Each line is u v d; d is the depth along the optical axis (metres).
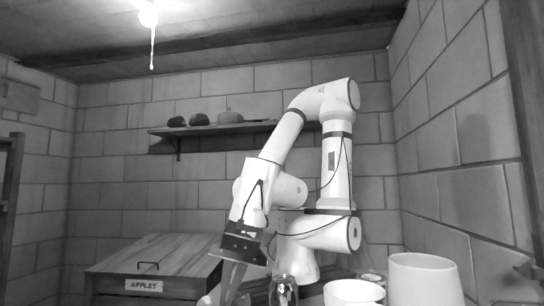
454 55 0.823
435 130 0.994
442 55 0.906
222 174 1.807
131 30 1.454
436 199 1.014
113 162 1.997
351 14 1.347
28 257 1.763
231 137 1.830
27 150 1.782
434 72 0.979
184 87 1.958
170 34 1.496
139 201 1.909
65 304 1.917
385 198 1.583
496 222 0.653
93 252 1.928
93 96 2.117
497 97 0.627
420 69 1.121
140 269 1.308
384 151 1.615
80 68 1.893
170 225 1.837
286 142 0.790
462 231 0.834
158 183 1.897
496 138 0.637
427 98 1.061
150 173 1.921
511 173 0.591
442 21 0.896
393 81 1.579
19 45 1.590
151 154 1.944
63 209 2.000
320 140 1.703
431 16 0.984
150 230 1.860
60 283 1.948
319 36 1.542
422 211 1.176
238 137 1.820
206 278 1.198
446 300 0.497
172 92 1.973
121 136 2.014
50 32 1.461
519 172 0.566
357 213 0.742
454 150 0.851
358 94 0.863
